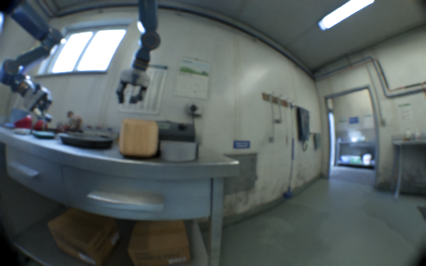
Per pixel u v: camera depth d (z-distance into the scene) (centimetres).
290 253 40.3
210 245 24.7
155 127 24.0
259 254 46.3
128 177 18.9
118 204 14.5
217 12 109.5
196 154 29.6
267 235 65.1
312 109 175.1
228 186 87.5
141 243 27.8
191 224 64.7
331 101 271.1
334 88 158.4
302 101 158.3
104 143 25.0
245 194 96.2
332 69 155.8
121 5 51.9
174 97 80.4
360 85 102.7
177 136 37.9
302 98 159.8
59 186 9.0
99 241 18.0
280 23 112.4
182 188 23.5
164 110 76.7
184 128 41.4
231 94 100.6
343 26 67.5
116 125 61.1
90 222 22.4
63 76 36.8
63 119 38.8
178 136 38.0
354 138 195.6
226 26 111.0
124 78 24.4
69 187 10.8
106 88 58.4
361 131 174.8
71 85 42.4
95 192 13.8
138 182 19.7
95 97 54.1
